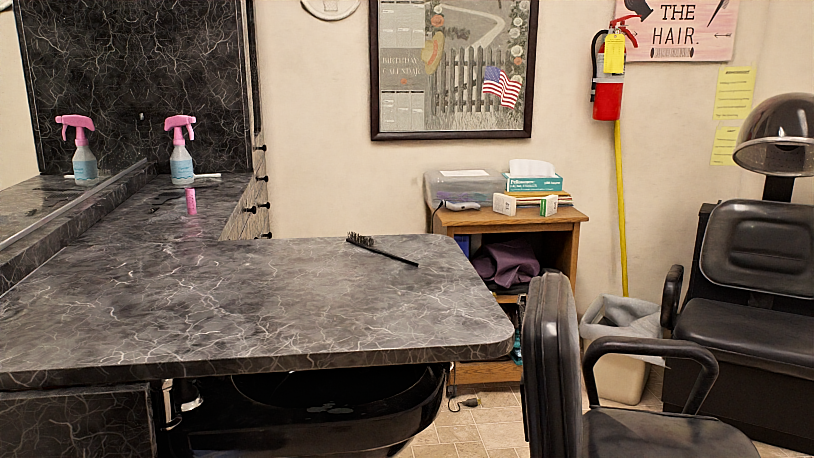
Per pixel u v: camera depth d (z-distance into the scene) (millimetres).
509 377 2515
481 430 2312
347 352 868
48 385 829
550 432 1168
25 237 1226
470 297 1054
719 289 2574
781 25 2594
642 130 2696
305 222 2627
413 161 2611
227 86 2021
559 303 1245
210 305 1021
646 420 1502
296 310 1001
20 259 1134
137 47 1958
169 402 916
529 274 2474
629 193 2769
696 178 2788
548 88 2595
